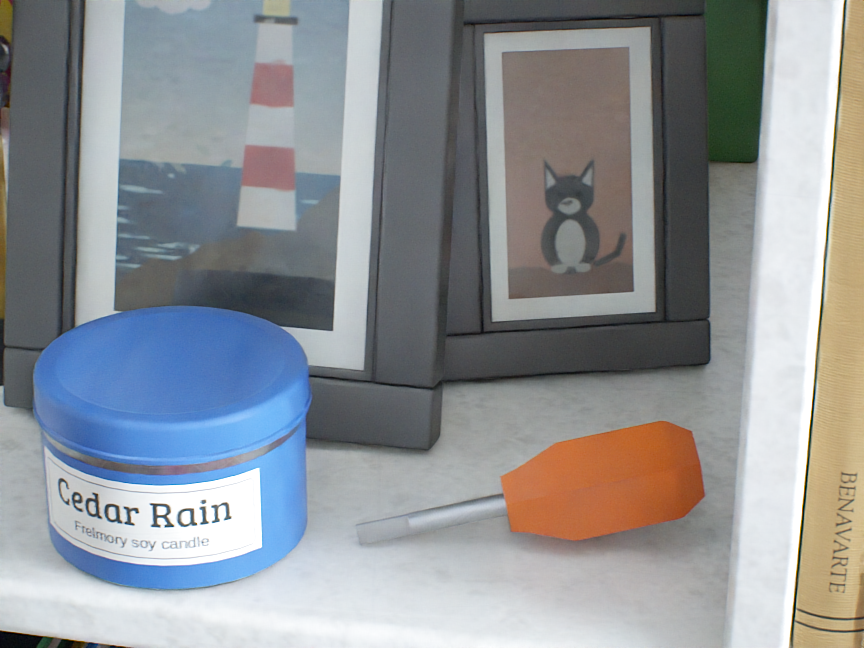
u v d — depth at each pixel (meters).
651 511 0.592
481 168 0.676
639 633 0.567
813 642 0.556
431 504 0.626
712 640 0.564
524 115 0.680
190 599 0.580
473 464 0.647
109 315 0.618
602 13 0.672
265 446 0.577
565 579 0.590
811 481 0.540
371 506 0.624
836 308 0.519
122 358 0.595
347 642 0.571
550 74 0.679
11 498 0.626
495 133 0.680
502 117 0.679
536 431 0.665
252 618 0.575
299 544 0.606
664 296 0.692
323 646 0.573
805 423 0.524
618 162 0.687
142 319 0.617
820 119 0.492
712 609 0.577
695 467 0.591
